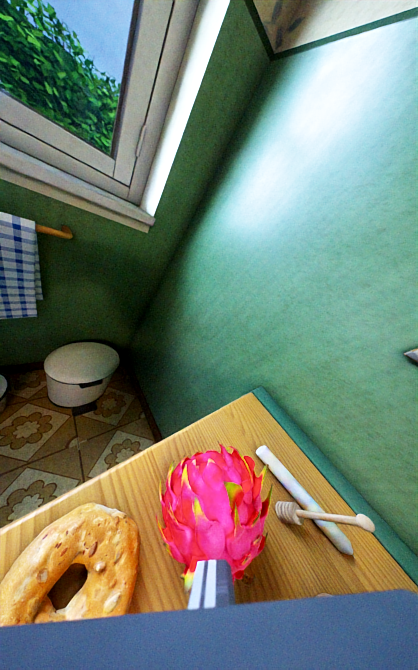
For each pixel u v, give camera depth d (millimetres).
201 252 528
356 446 283
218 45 307
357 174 263
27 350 728
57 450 665
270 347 382
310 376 327
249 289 412
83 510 139
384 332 252
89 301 653
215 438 252
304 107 309
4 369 757
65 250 475
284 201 343
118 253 546
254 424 303
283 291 354
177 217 530
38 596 105
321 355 312
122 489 170
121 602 111
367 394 269
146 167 486
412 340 233
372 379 264
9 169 323
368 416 270
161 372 760
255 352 410
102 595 112
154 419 839
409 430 240
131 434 815
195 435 243
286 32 323
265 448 255
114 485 169
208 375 536
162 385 760
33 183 350
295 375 347
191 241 559
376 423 264
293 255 337
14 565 110
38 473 600
